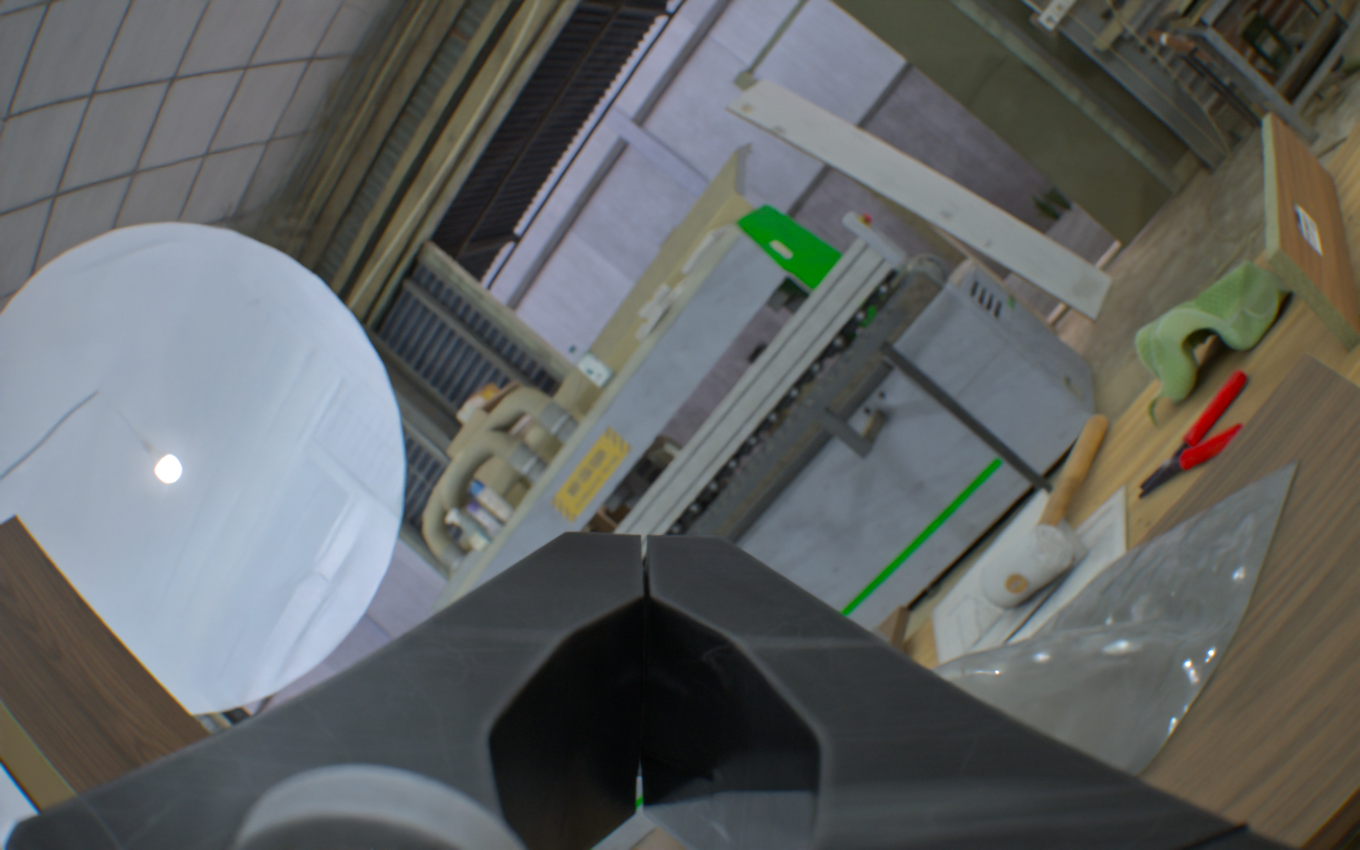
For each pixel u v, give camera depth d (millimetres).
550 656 91
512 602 102
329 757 70
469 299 7089
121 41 4236
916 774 72
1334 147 3404
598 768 103
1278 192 864
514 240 9386
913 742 77
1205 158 4908
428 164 6665
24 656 2093
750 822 92
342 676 83
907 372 3649
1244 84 4269
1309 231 849
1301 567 506
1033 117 5616
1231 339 996
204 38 4839
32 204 4431
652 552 120
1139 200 5567
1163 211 5561
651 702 108
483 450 5018
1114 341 4638
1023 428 3932
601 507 6550
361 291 6734
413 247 6952
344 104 6687
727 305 4265
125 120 4722
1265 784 401
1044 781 71
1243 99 5169
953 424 4016
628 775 109
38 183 4372
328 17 5735
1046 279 5368
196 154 5561
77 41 3920
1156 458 1042
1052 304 6686
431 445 6877
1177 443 1016
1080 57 5421
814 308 4059
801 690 86
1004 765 74
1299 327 909
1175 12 3767
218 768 66
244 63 5336
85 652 2234
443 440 6905
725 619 101
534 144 8478
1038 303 7191
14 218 4355
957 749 76
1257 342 991
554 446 5195
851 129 5837
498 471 6628
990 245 5435
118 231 4537
